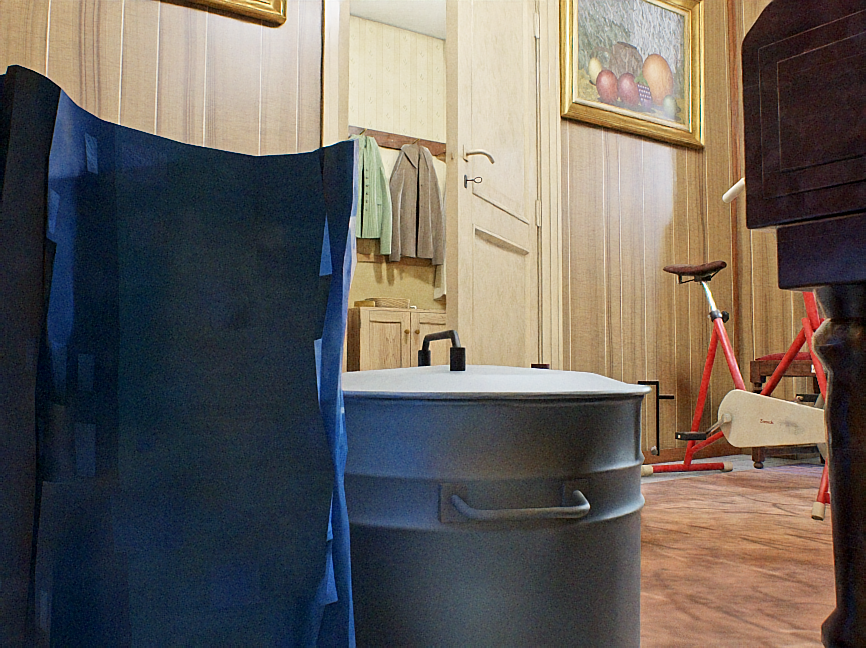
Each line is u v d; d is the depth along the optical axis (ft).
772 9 2.355
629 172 11.346
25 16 7.025
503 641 2.168
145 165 1.525
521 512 2.059
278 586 1.543
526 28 10.060
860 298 2.165
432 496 2.193
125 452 1.409
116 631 1.399
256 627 1.514
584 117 10.691
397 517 2.220
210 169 1.619
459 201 7.768
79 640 1.343
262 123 8.258
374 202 16.221
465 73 8.003
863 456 2.153
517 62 9.733
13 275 1.342
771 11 2.358
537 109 10.418
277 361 1.612
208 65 7.960
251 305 1.624
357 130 16.437
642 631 4.164
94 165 1.454
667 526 6.855
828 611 4.454
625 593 2.405
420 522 2.193
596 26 11.038
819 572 5.297
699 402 9.929
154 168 1.540
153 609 1.427
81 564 1.371
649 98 11.621
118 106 7.451
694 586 4.997
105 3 7.421
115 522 1.389
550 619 2.205
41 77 1.390
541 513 2.069
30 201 1.361
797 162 2.250
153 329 1.506
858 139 2.100
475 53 8.356
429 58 17.629
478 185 8.375
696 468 10.221
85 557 1.374
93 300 1.420
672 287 11.749
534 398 2.184
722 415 8.950
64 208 1.382
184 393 1.520
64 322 1.345
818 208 2.216
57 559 1.318
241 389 1.579
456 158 7.772
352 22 16.571
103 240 1.459
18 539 1.313
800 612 4.445
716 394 12.213
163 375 1.495
